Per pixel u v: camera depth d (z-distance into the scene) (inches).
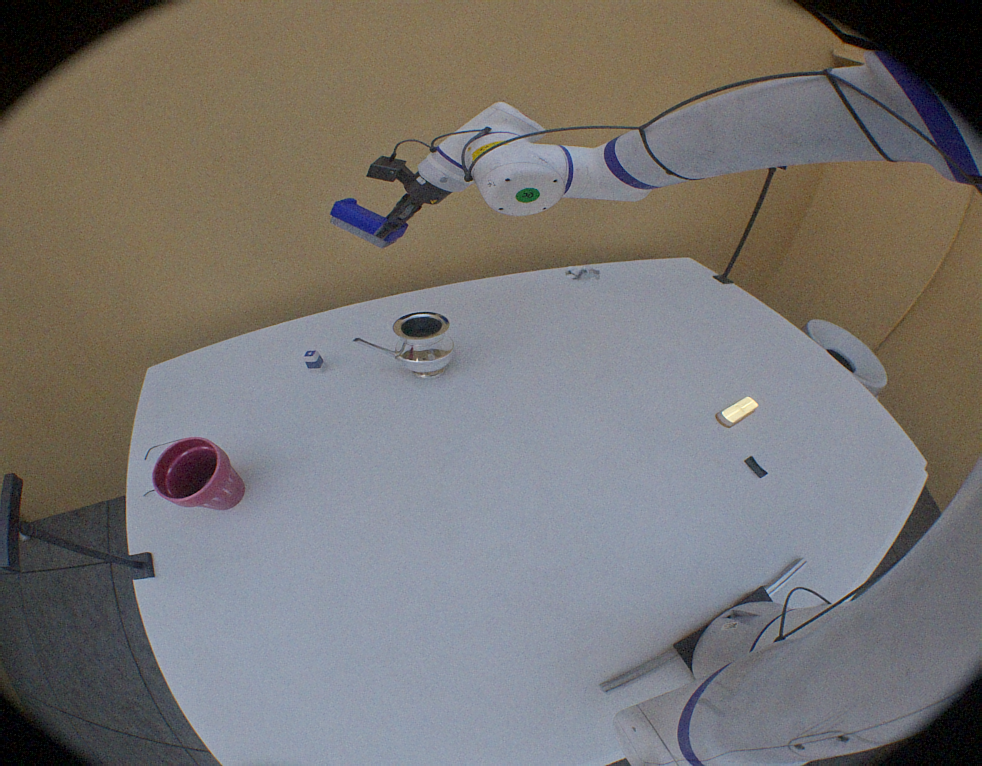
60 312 21.22
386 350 25.83
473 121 14.45
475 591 18.12
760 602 14.51
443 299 37.05
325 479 22.84
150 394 27.79
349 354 31.13
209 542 18.89
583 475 23.39
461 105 22.31
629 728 6.57
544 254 44.19
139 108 9.08
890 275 39.28
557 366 30.31
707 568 18.40
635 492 22.45
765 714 2.79
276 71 12.68
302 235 30.23
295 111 17.72
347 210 22.28
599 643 15.61
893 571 2.75
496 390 28.38
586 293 38.58
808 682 2.51
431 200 20.25
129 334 29.16
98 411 34.36
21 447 28.39
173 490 18.02
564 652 15.34
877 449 23.87
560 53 17.19
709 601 16.79
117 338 28.56
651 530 20.54
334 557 19.18
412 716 12.17
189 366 30.41
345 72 15.40
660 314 36.44
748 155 7.07
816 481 22.14
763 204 45.28
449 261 40.37
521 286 39.13
